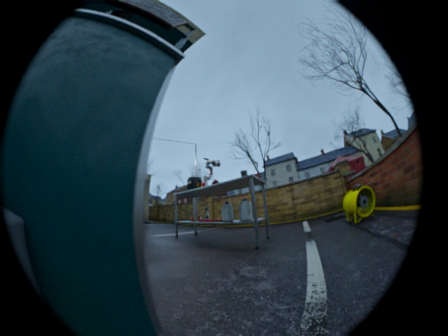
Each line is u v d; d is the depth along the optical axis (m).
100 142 0.104
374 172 0.608
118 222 0.103
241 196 3.569
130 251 0.101
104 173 0.104
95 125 0.098
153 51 0.196
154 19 0.220
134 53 0.148
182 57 0.271
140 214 0.145
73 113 0.071
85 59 0.062
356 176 1.154
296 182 2.579
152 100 0.178
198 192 2.110
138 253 0.123
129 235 0.108
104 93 0.107
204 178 2.162
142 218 0.146
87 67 0.072
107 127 0.112
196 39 0.816
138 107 0.154
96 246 0.073
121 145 0.126
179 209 5.377
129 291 0.075
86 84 0.079
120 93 0.129
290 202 2.598
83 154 0.085
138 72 0.158
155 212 6.831
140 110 0.156
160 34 0.706
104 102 0.108
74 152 0.075
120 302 0.058
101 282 0.057
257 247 1.114
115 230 0.097
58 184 0.055
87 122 0.089
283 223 2.413
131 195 0.125
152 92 0.180
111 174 0.110
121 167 0.122
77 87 0.068
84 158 0.085
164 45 0.216
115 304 0.051
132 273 0.090
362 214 0.602
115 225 0.099
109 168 0.110
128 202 0.120
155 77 0.191
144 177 0.165
